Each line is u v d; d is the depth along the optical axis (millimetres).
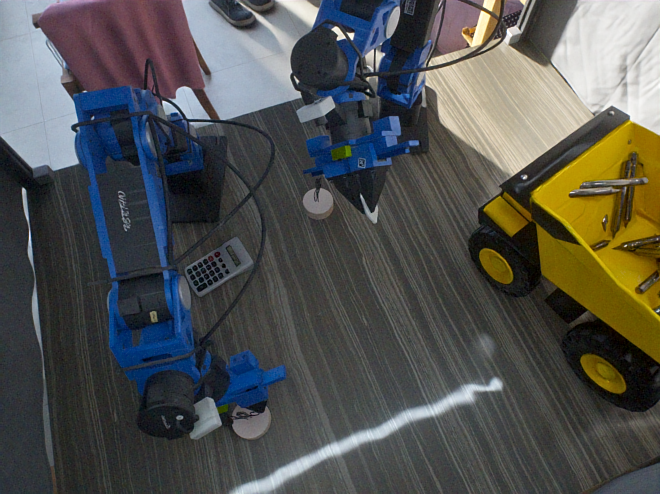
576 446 741
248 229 926
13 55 2208
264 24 2285
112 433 758
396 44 863
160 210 537
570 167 641
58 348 822
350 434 753
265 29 2268
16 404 712
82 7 1320
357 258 894
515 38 1141
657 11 831
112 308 525
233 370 651
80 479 728
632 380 669
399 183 971
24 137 1983
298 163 997
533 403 771
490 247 790
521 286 782
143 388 556
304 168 991
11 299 801
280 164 997
